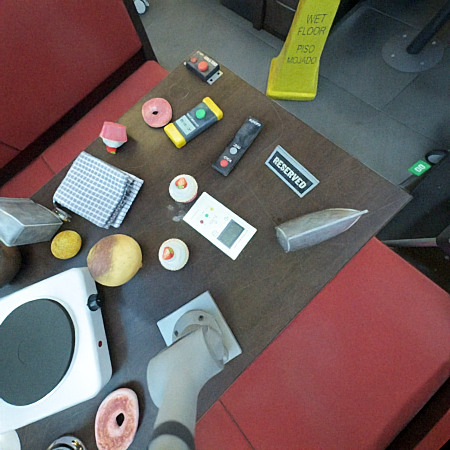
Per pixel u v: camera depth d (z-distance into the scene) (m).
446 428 0.469
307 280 0.434
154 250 0.500
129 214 0.533
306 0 0.910
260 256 0.460
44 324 0.427
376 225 0.440
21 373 0.411
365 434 0.574
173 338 0.424
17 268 0.511
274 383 0.629
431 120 1.194
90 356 0.412
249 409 0.624
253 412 0.621
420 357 0.596
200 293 0.460
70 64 0.794
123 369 0.446
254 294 0.443
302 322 0.656
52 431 0.439
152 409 0.421
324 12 0.936
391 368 0.599
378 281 0.653
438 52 1.278
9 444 0.434
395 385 0.589
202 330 0.328
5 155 0.865
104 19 0.772
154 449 0.196
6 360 0.421
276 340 0.655
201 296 0.447
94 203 0.486
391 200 0.448
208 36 1.602
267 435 0.604
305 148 0.505
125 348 0.456
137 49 0.939
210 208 0.474
